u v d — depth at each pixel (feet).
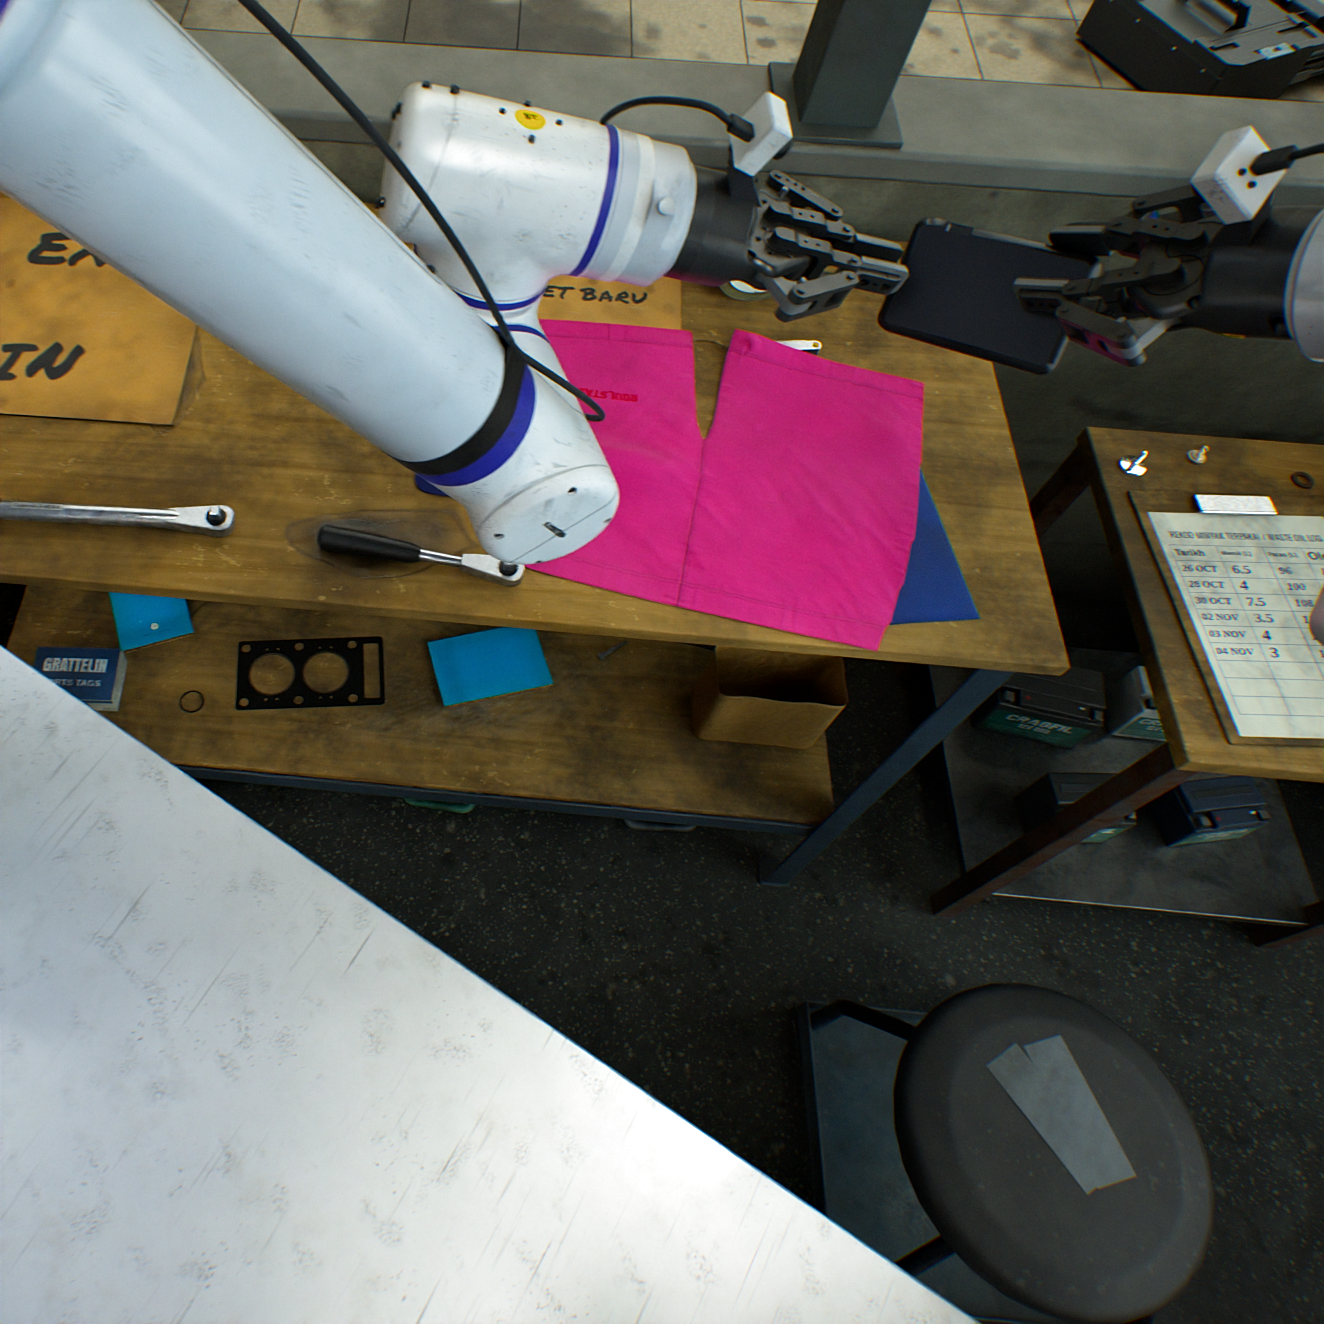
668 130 4.095
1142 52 8.929
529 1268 2.386
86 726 3.062
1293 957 5.344
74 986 2.691
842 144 4.057
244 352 1.761
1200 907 5.088
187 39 1.420
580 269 2.393
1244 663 3.828
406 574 3.416
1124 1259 3.584
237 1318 2.333
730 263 2.395
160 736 4.997
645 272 2.392
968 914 5.441
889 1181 4.578
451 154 2.211
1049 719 5.318
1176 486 4.259
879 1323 2.339
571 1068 2.602
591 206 2.269
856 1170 4.598
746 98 4.204
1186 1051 5.110
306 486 3.596
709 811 4.832
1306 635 3.890
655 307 4.033
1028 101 4.211
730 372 3.867
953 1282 4.389
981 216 4.244
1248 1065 5.080
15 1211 2.435
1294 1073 5.064
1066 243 2.447
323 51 4.343
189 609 5.357
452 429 2.015
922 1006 5.206
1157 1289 3.567
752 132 2.218
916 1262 3.901
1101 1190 3.685
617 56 9.284
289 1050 2.617
